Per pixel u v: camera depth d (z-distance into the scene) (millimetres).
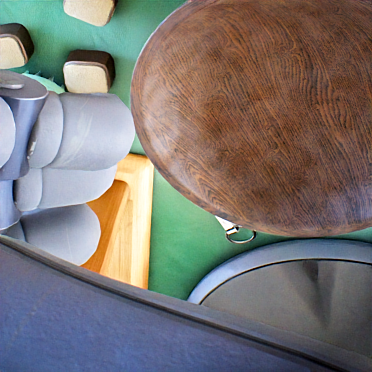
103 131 124
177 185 714
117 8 705
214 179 726
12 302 61
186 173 716
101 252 717
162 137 700
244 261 825
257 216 724
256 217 724
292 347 58
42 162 122
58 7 716
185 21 621
